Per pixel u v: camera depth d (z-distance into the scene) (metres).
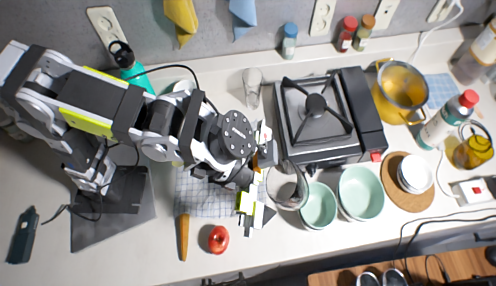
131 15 0.720
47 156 0.817
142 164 0.793
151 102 0.397
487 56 0.853
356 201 0.732
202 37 0.814
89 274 0.678
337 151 0.759
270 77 0.917
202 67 0.859
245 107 0.906
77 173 0.560
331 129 0.785
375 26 0.875
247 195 0.455
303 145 0.761
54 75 0.396
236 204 0.453
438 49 0.946
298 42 0.892
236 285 0.909
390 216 0.753
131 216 0.727
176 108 0.390
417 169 0.770
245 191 0.475
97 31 0.730
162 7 0.716
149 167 0.794
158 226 0.732
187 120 0.356
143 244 0.711
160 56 0.844
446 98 0.928
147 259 0.695
